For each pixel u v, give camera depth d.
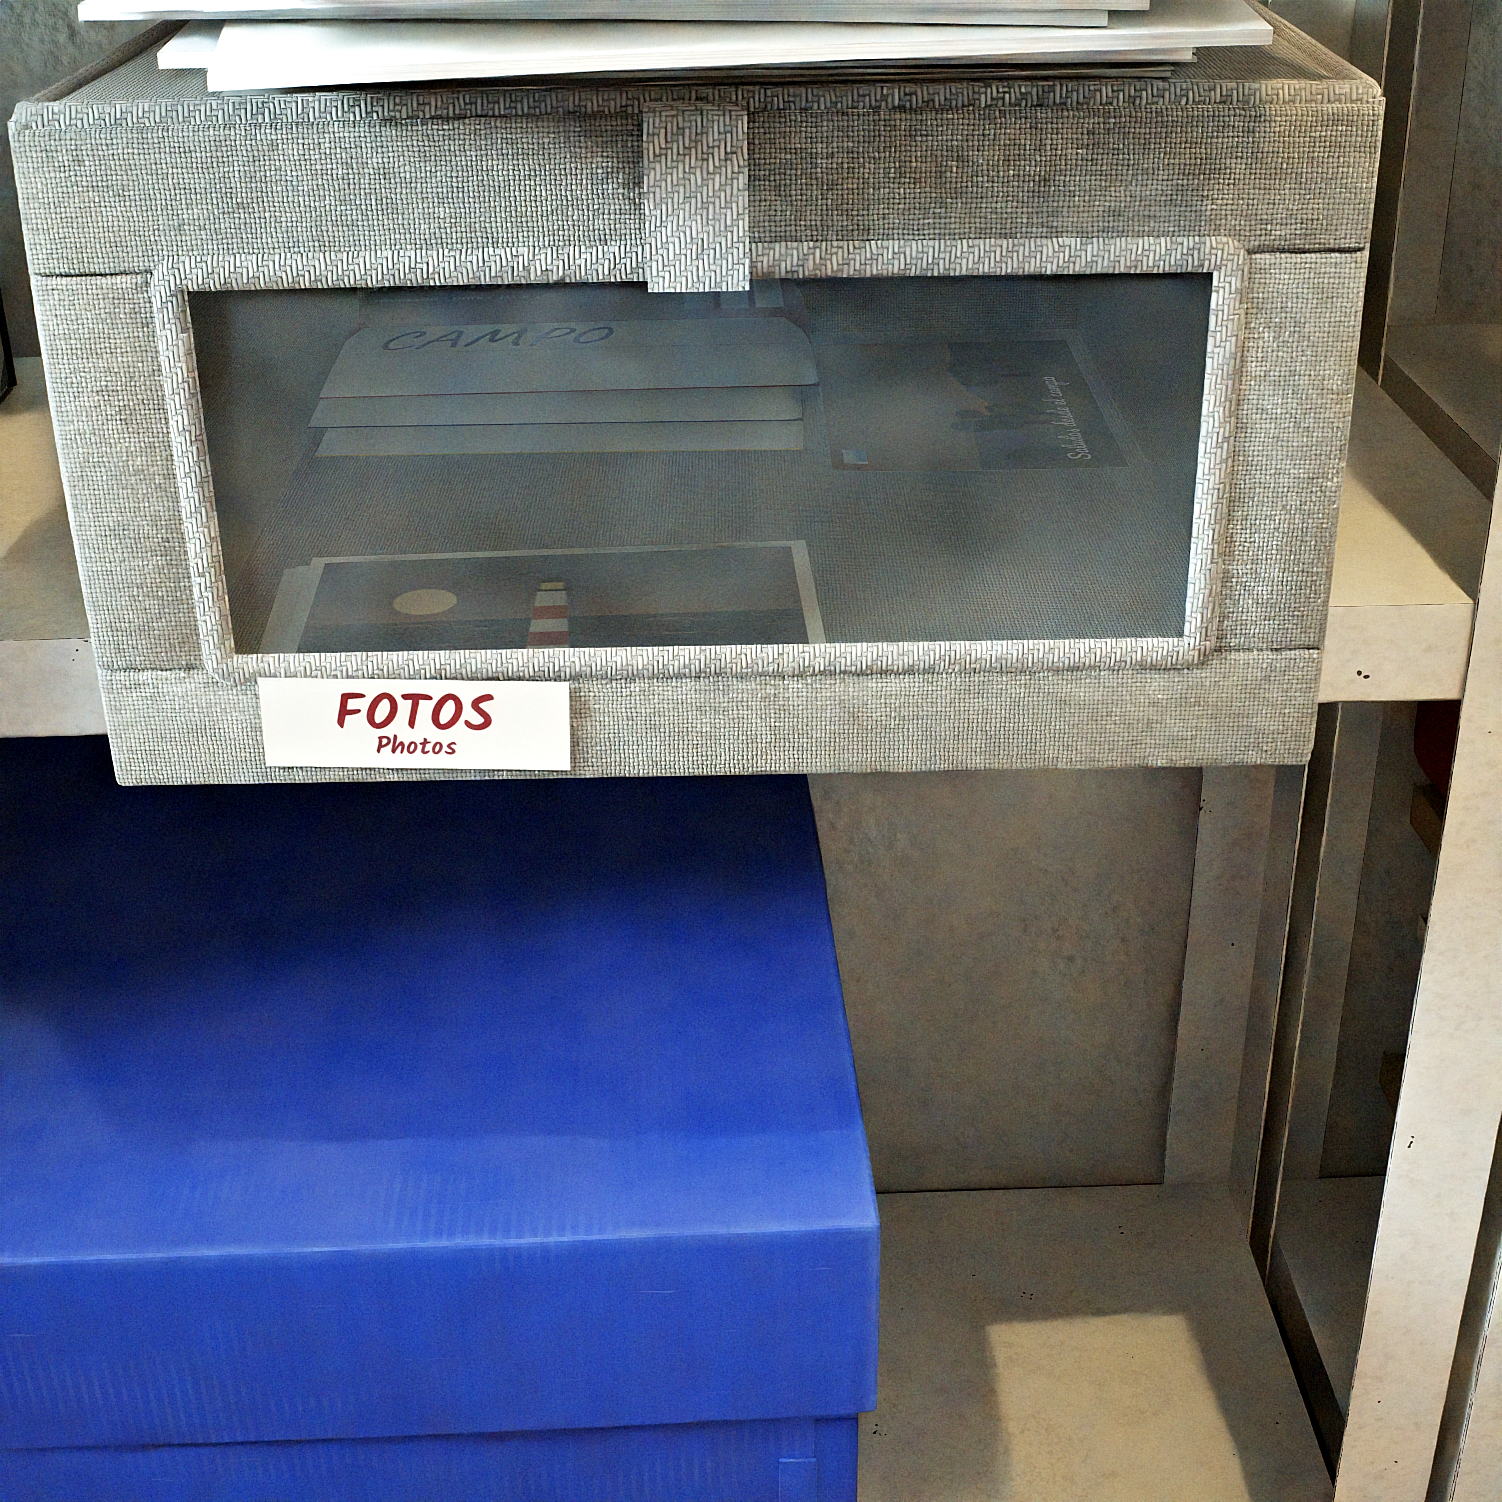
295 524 0.674
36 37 0.834
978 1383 0.955
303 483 0.708
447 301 0.775
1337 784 0.975
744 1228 0.614
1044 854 1.019
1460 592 0.623
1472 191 0.877
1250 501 0.490
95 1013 0.716
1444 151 0.842
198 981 0.733
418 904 0.777
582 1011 0.714
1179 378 0.655
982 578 0.625
